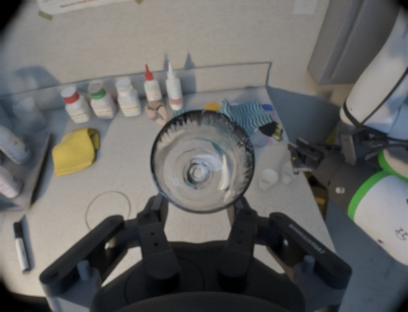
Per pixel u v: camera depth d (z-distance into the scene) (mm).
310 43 651
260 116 647
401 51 361
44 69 592
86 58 593
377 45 551
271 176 538
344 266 84
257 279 83
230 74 694
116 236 121
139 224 119
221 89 739
